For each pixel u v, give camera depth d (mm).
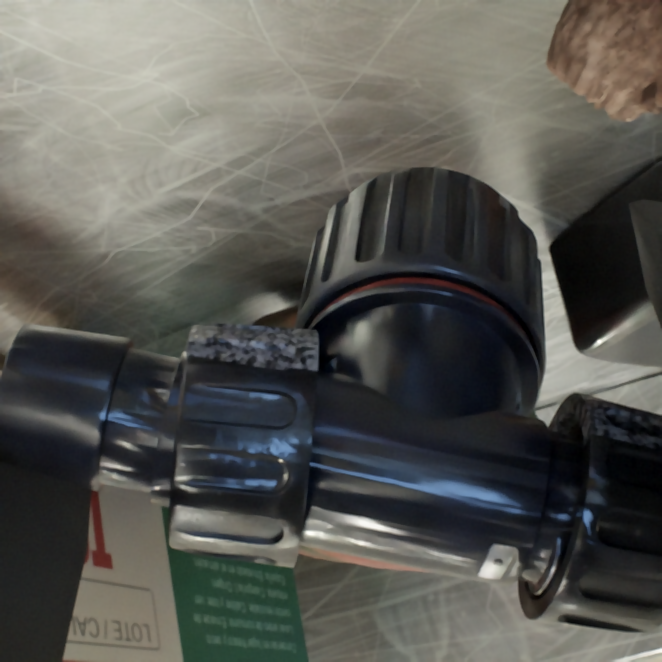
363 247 114
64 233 259
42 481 112
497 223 117
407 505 98
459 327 106
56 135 223
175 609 342
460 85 232
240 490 96
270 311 320
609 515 97
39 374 98
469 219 115
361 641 452
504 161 264
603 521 97
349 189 264
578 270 295
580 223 295
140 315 308
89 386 98
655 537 97
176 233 269
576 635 423
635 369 429
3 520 105
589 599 98
